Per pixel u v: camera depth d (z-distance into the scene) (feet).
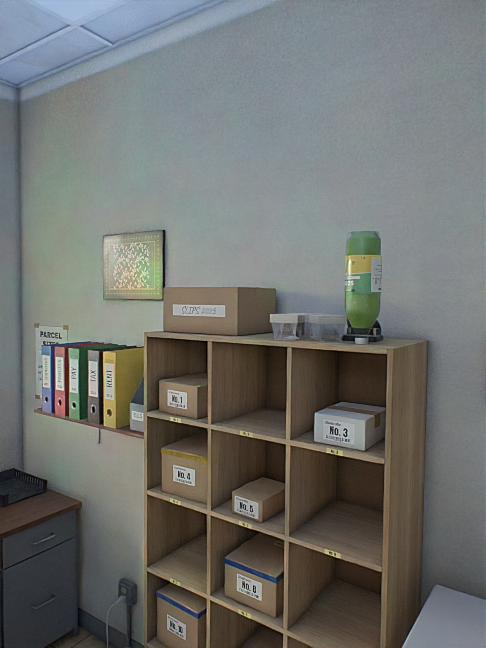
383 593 4.377
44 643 8.072
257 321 5.810
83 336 8.559
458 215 5.015
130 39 7.575
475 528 5.031
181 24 7.029
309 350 5.144
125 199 7.826
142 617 7.955
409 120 5.259
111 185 8.003
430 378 5.232
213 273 6.861
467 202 4.962
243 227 6.542
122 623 8.243
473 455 5.016
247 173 6.474
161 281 7.358
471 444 5.023
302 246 6.049
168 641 6.080
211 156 6.806
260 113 6.325
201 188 6.928
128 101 7.706
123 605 8.212
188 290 5.810
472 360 4.989
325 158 5.831
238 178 6.559
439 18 5.050
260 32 6.281
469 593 5.087
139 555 7.942
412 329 5.321
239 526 5.986
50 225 8.989
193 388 5.667
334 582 5.827
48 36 7.523
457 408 5.088
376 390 5.536
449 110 5.027
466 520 5.077
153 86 7.387
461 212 4.998
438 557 5.252
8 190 9.333
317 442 4.802
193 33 6.909
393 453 4.359
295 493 5.005
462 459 5.078
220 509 5.533
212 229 6.843
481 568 5.012
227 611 5.843
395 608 4.586
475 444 5.002
